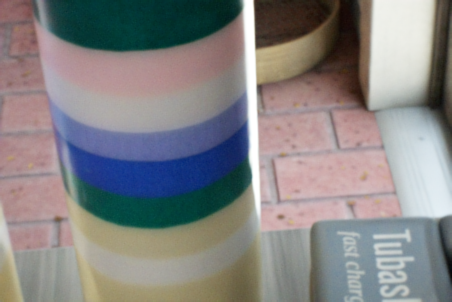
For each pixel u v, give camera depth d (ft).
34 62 6.545
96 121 1.090
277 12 6.825
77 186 1.176
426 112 6.007
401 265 1.368
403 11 5.666
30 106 6.231
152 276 1.212
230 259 1.236
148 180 1.125
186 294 1.233
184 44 1.033
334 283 1.351
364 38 5.964
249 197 1.220
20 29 6.808
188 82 1.061
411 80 5.944
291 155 5.833
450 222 1.422
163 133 1.089
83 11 1.010
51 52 1.075
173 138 1.095
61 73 1.080
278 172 5.727
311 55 6.314
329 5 6.752
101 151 1.114
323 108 6.112
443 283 1.346
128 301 1.247
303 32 6.566
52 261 1.632
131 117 1.075
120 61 1.035
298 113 6.083
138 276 1.215
